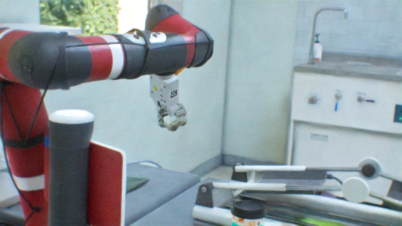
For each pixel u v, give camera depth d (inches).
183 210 68.48
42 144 46.43
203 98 156.61
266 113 166.32
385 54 149.29
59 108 100.22
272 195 71.50
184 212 67.86
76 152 40.38
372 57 149.95
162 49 46.00
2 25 80.17
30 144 45.67
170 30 52.06
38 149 46.27
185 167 151.94
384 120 130.85
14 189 54.26
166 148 140.15
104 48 41.81
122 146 121.13
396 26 147.10
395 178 63.84
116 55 42.49
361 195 57.18
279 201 71.29
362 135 134.98
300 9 156.84
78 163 40.62
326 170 67.20
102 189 40.56
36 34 39.89
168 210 68.21
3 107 44.74
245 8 163.92
